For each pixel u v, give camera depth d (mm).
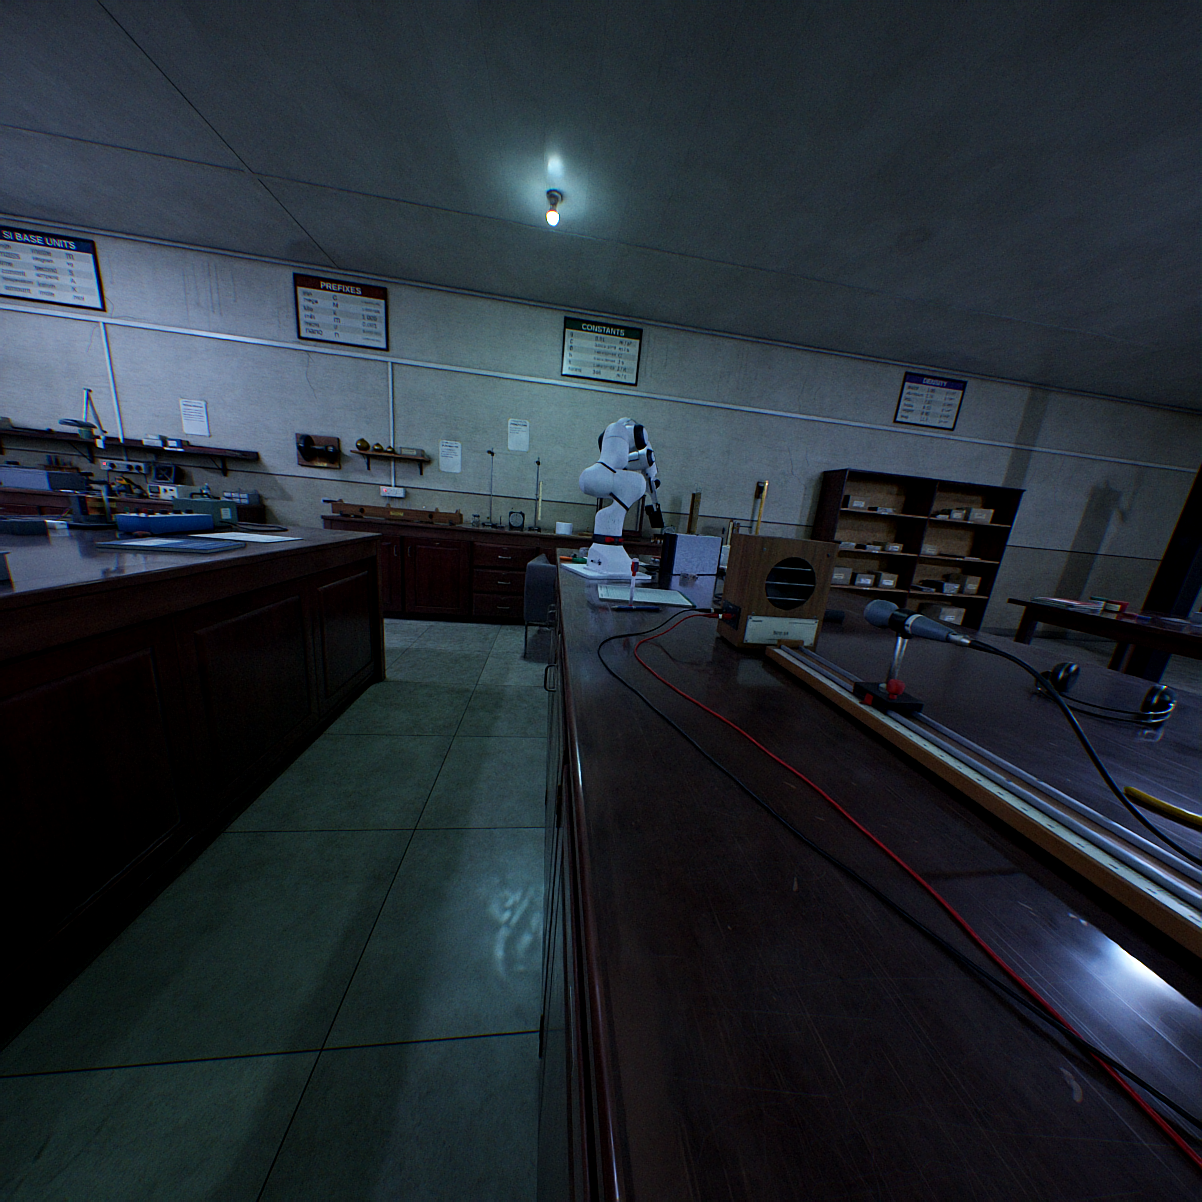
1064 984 241
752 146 2085
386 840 1368
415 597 3671
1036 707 665
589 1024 212
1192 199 2147
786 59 1683
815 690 647
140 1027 855
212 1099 766
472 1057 857
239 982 947
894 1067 195
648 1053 192
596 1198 226
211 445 3873
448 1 1596
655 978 223
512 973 1017
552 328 3984
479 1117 775
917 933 263
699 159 2190
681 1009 210
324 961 1004
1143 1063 206
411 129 2175
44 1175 668
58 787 852
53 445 3723
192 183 2741
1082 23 1480
